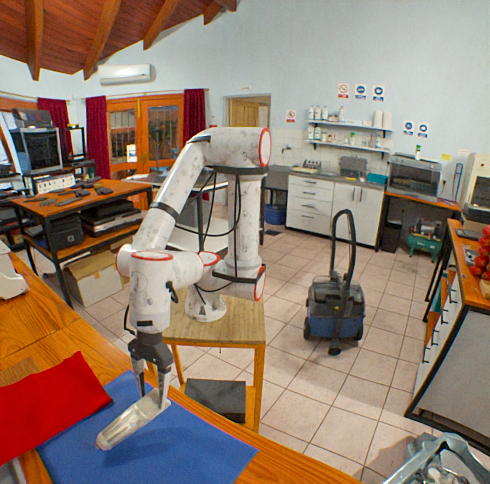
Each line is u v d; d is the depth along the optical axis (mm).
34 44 3049
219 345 909
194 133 4614
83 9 3042
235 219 781
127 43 3739
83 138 3960
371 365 1742
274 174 3963
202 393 1272
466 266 1241
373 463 1087
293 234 4030
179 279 546
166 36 3869
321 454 1153
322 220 3779
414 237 3295
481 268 1113
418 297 2510
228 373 1715
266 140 754
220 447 537
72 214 2145
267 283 2780
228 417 1188
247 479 467
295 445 1214
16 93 3314
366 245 3628
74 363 721
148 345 516
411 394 1457
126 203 2542
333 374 1695
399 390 1502
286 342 2003
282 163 4403
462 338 1049
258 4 3535
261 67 3942
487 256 1078
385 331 2073
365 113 3443
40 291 1084
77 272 2169
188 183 726
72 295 2379
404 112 3147
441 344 1193
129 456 493
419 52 2787
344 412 1399
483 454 1133
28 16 2888
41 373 670
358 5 2931
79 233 2131
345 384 1605
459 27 2572
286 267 3098
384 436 1214
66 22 3091
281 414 1415
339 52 3262
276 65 3808
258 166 757
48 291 1091
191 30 3908
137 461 484
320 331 1937
